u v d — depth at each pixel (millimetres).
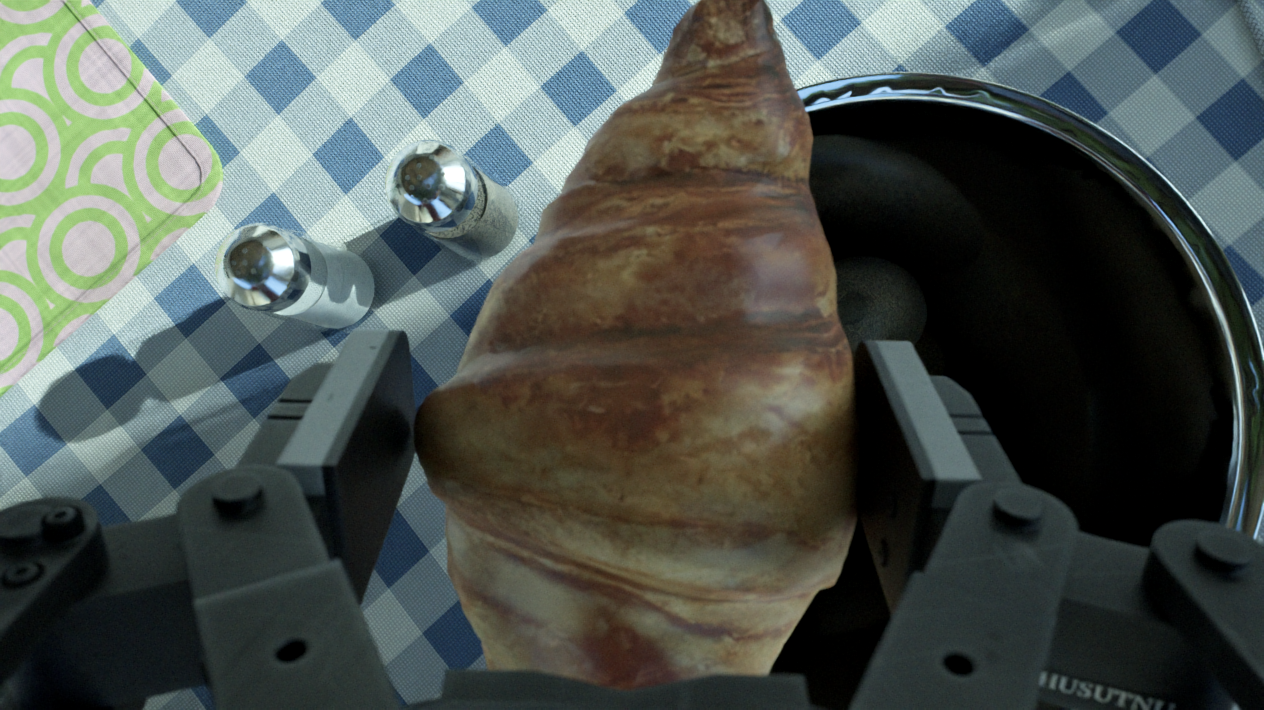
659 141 133
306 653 78
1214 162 423
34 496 468
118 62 472
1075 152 249
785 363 125
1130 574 104
